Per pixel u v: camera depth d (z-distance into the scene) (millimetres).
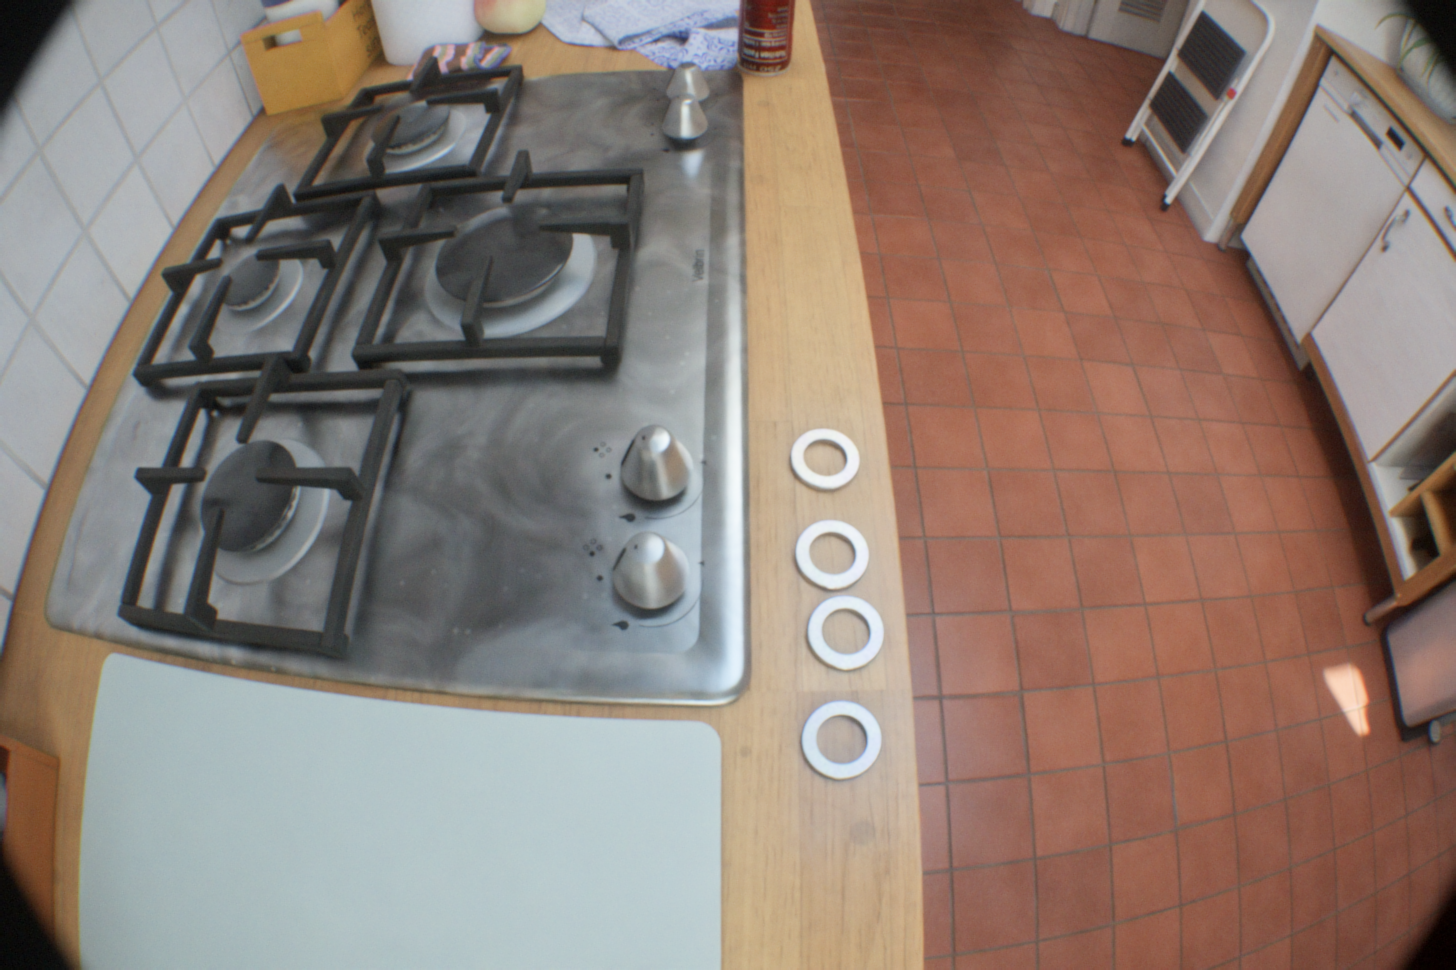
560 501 400
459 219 518
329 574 372
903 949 292
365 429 421
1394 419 1207
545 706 349
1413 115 962
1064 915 1040
